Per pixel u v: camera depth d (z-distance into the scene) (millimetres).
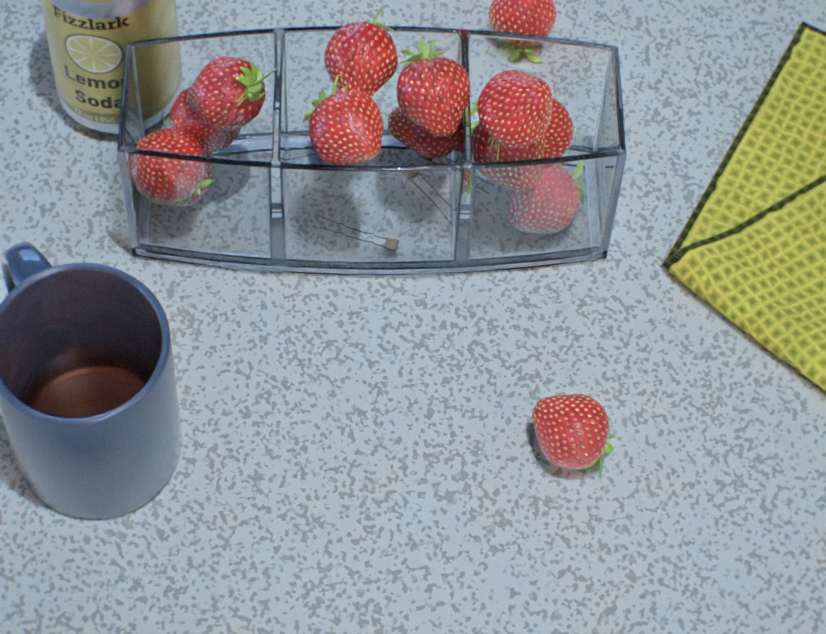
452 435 1036
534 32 1132
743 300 1061
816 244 1091
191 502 1014
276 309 1068
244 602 990
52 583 991
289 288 1074
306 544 1005
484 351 1060
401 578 998
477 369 1055
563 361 1058
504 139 985
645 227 1098
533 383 1052
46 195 1098
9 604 985
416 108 999
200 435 1032
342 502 1017
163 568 997
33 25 1153
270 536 1007
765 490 1026
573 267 1085
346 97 990
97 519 1008
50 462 959
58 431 929
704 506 1021
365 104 990
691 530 1014
